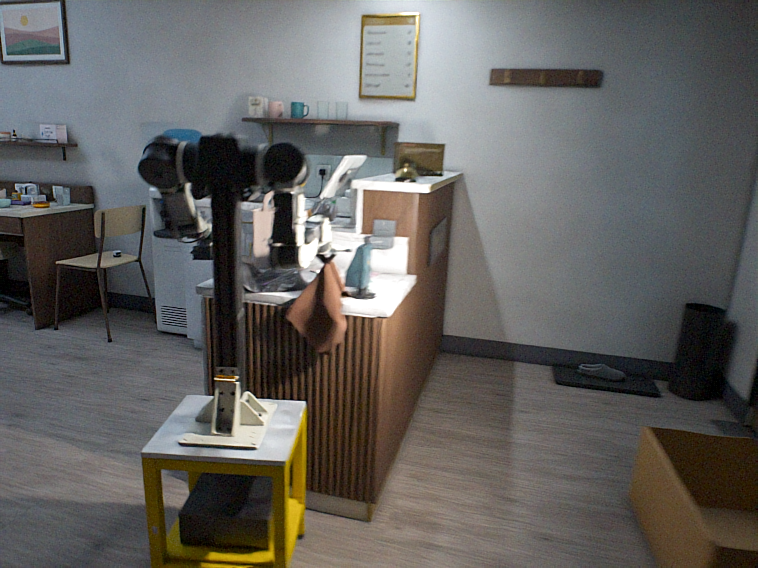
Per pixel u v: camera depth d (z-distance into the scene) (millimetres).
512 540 1726
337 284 1645
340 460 1748
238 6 3153
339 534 1725
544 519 1832
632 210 2853
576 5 2697
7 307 3810
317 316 1624
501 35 2821
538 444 2306
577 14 2706
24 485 1889
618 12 2656
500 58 2849
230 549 1440
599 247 2940
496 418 2518
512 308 3145
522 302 3122
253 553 1430
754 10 2504
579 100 2796
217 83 3299
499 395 2757
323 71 3112
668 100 2689
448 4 2853
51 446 2136
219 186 1285
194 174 1255
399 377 1943
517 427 2443
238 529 1428
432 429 2398
